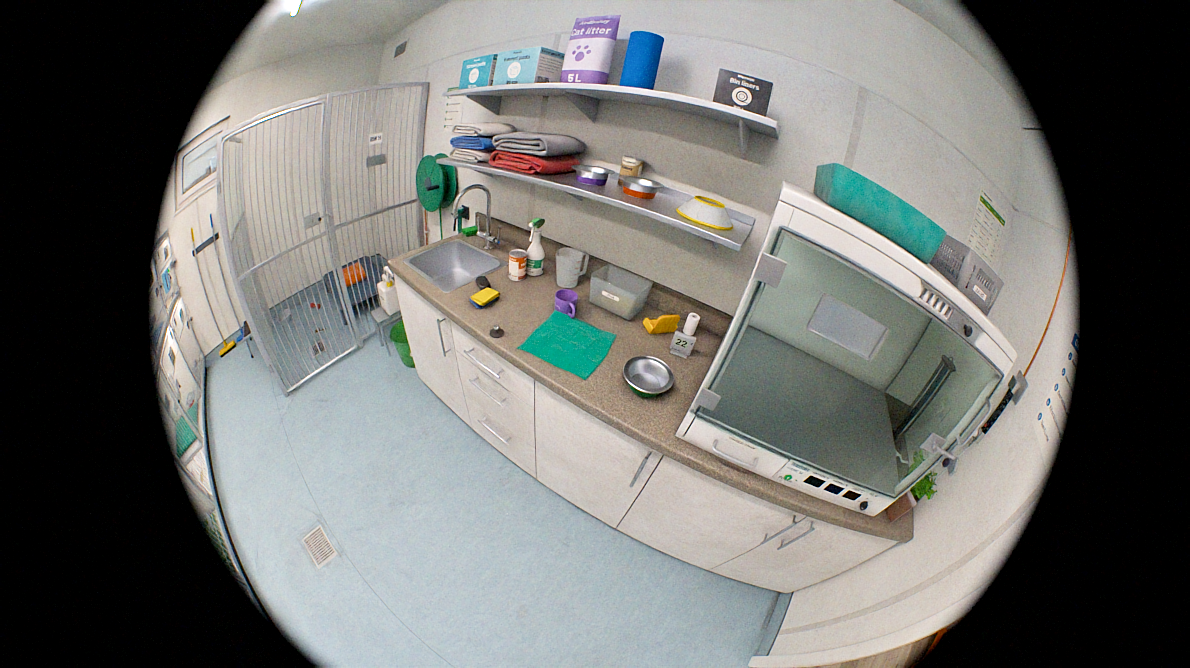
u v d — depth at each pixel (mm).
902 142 562
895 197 364
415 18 1192
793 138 783
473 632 656
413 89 1533
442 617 667
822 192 552
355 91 993
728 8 640
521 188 1417
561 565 1076
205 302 724
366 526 888
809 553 697
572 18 899
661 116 970
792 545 719
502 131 1147
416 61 1411
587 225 1323
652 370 955
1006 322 356
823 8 459
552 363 929
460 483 1310
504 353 941
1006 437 215
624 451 888
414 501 1129
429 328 1265
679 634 799
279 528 511
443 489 1248
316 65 999
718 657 656
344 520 843
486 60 935
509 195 1473
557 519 1283
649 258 1244
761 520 736
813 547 677
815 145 754
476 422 1427
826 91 641
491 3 983
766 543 773
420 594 725
